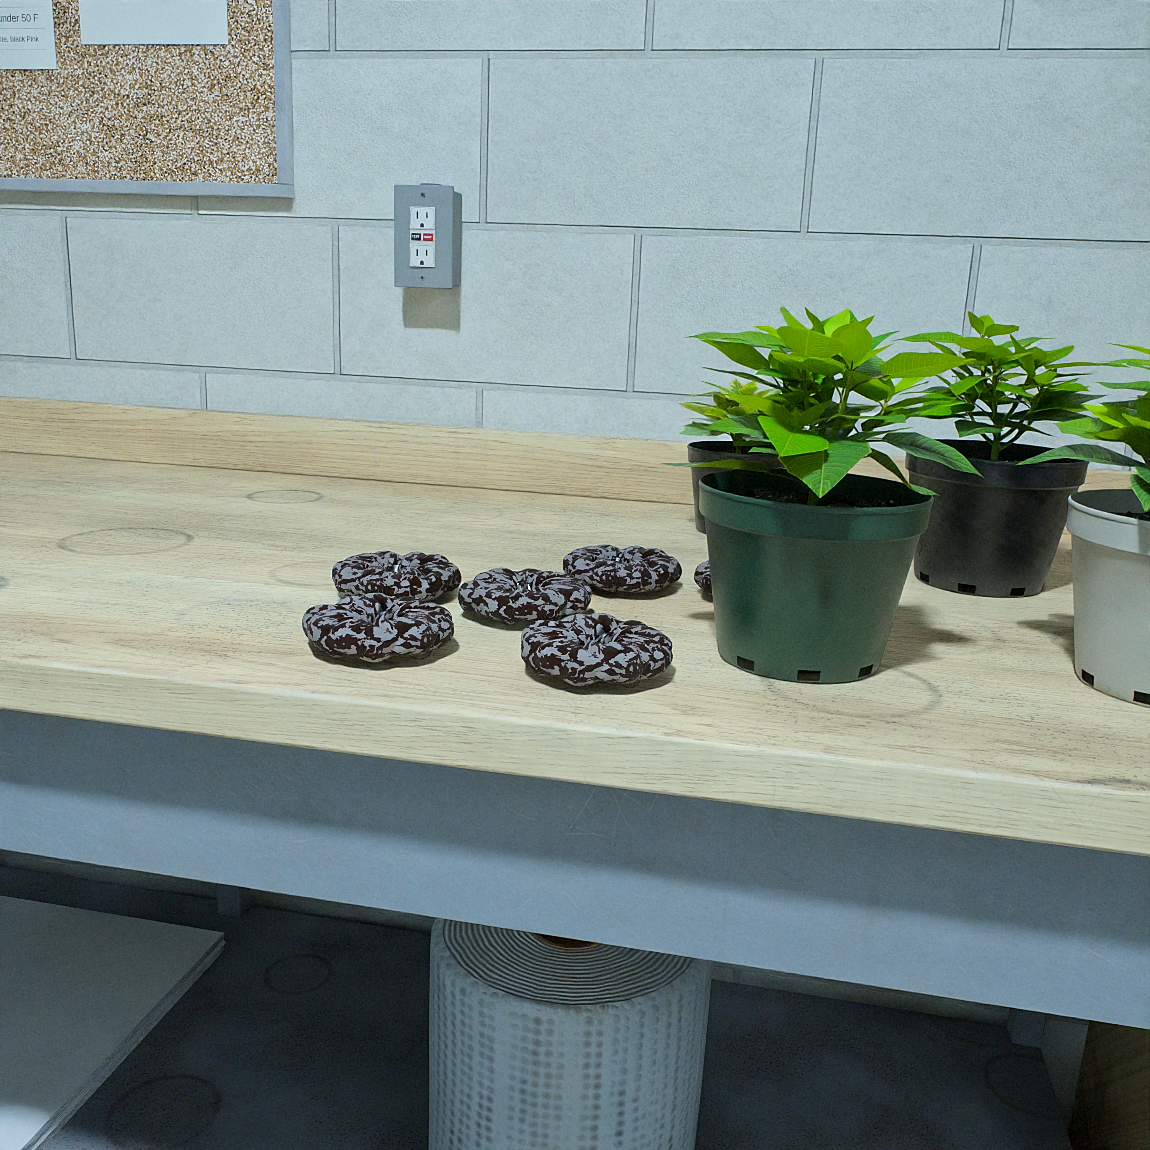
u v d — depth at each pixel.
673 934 0.735
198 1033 1.399
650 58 1.311
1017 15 1.221
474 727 0.684
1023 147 1.252
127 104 1.443
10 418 1.587
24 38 1.447
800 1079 1.362
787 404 0.759
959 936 0.693
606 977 1.051
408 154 1.398
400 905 0.774
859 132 1.283
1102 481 1.300
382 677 0.736
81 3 1.420
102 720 0.741
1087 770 0.633
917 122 1.268
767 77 1.290
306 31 1.387
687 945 0.735
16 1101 1.231
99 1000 1.408
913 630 0.897
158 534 1.124
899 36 1.251
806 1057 1.402
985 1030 1.470
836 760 0.640
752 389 1.199
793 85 1.286
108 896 1.700
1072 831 0.621
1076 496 0.803
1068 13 1.211
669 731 0.665
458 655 0.788
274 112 1.405
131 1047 1.362
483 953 1.081
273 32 1.377
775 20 1.273
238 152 1.428
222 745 0.773
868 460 1.351
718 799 0.662
